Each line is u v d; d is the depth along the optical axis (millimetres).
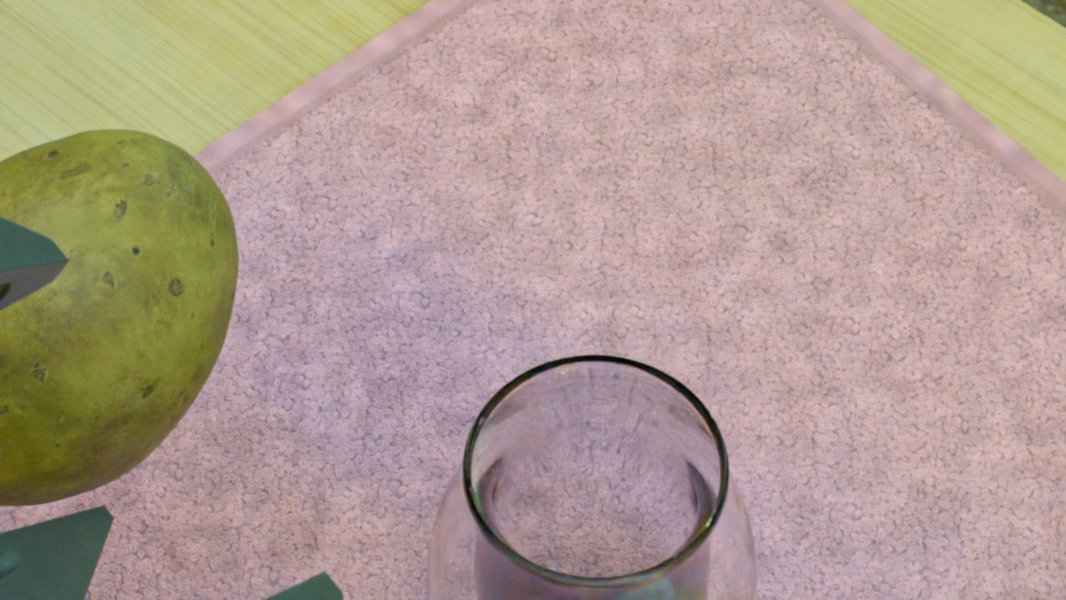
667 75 846
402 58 850
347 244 812
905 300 801
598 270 806
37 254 400
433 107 839
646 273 806
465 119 837
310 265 807
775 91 843
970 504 763
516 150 830
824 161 828
